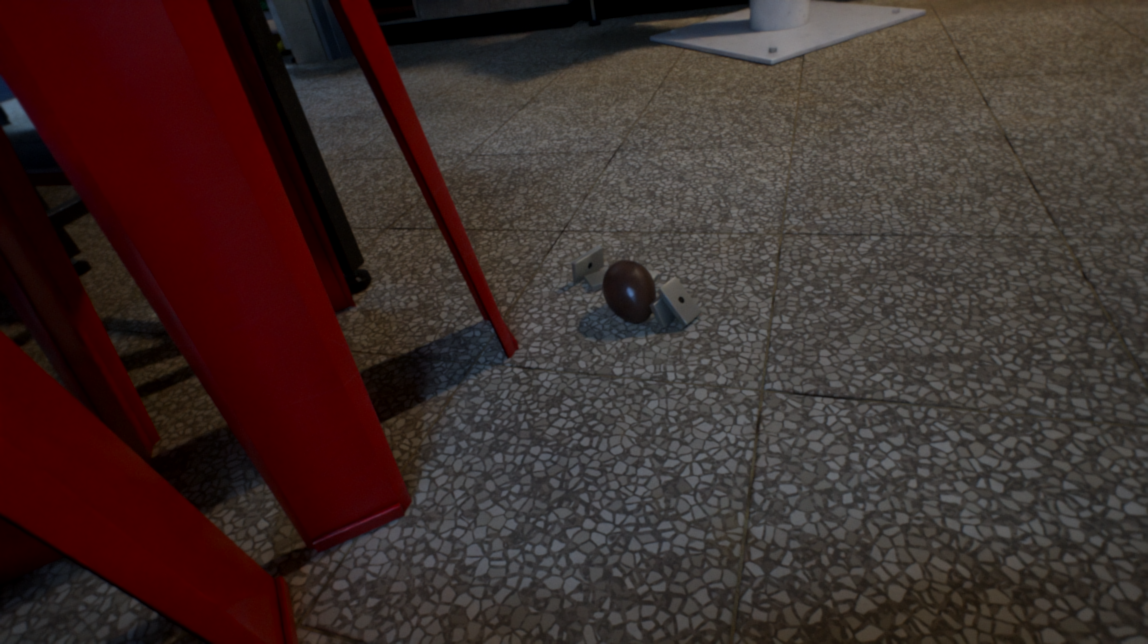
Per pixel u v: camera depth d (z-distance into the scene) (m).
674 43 1.703
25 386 0.312
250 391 0.435
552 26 2.164
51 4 0.315
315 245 0.755
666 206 0.923
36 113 0.339
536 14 2.156
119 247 0.379
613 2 2.426
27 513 0.284
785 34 1.577
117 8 0.326
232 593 0.401
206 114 0.360
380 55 0.481
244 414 0.440
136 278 0.391
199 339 0.408
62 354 0.492
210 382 0.427
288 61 2.461
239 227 0.390
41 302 0.505
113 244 0.380
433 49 2.204
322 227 0.737
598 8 2.370
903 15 1.552
